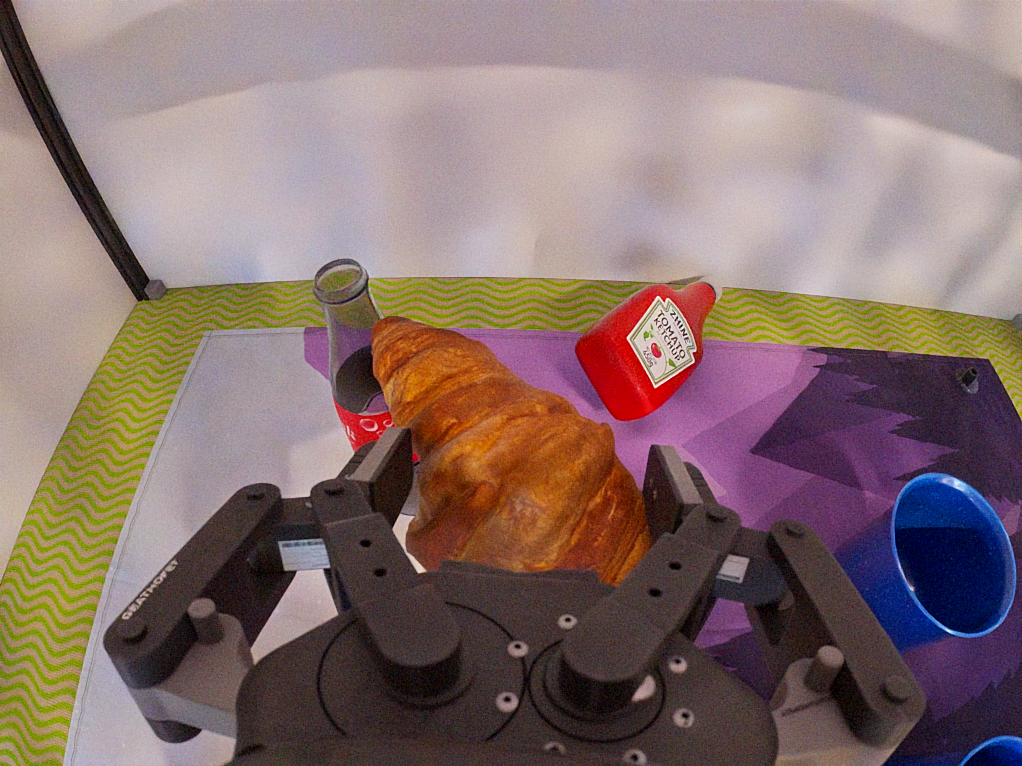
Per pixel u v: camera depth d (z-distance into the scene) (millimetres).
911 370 446
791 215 431
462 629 78
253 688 62
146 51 303
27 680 263
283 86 348
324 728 57
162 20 284
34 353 365
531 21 311
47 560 327
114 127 356
